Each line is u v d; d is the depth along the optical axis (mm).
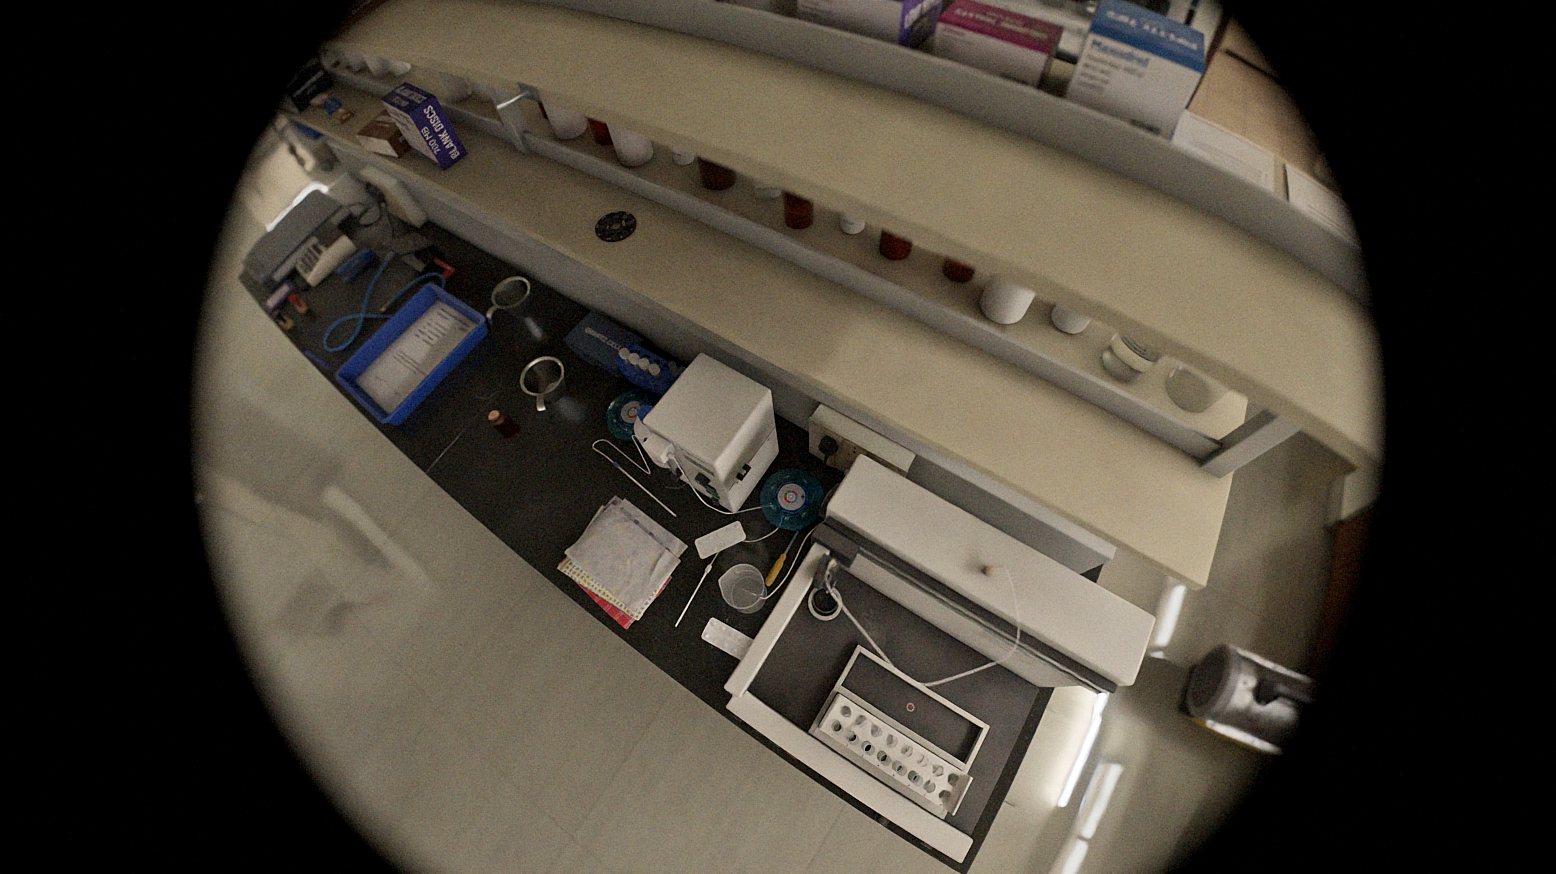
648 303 1085
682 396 850
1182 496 586
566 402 1168
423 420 1162
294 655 1700
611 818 1478
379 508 1976
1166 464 606
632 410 1123
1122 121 424
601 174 874
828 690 855
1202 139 435
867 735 761
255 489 2031
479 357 1238
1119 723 1537
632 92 492
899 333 709
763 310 736
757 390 850
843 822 1459
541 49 551
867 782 770
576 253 804
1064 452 620
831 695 839
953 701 838
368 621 1767
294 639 1729
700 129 456
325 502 1995
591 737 1590
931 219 392
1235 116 3041
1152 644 1642
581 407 1161
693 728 1598
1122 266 365
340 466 2071
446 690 1658
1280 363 323
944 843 723
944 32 459
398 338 1275
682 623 942
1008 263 371
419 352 1248
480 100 1046
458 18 624
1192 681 1481
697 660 912
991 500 886
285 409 2223
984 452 624
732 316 734
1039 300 727
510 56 550
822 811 1476
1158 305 348
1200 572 544
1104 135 397
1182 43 363
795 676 867
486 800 1497
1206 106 3079
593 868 1409
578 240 818
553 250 1172
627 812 1486
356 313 1327
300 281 1396
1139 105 405
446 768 1540
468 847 1425
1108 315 354
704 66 509
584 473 1086
